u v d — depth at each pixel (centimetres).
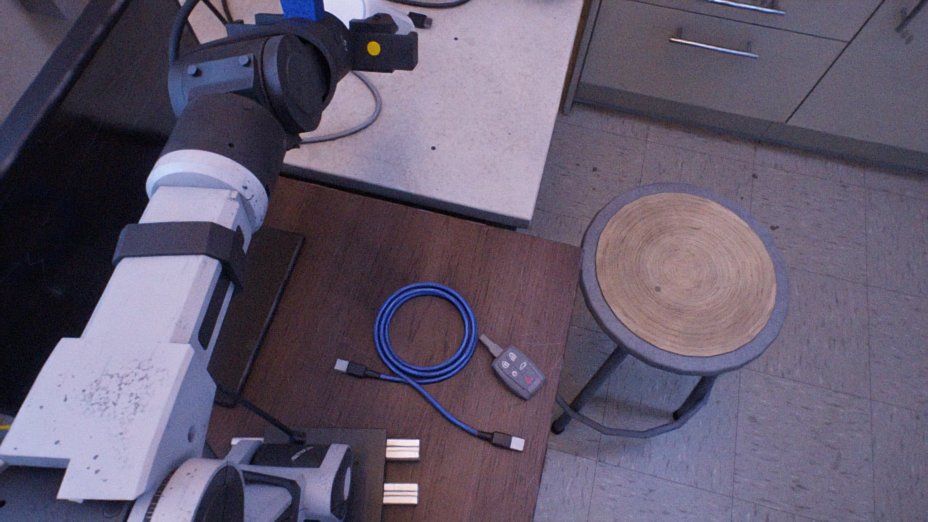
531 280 75.5
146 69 52.0
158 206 29.3
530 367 69.4
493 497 64.8
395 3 94.8
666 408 144.2
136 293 26.2
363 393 69.2
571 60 188.9
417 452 64.6
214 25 92.0
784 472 138.7
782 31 137.0
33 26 74.7
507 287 75.1
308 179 90.4
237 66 33.9
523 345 72.0
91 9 46.9
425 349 71.5
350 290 74.4
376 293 74.3
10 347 44.8
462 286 75.0
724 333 94.3
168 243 27.6
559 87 88.5
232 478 24.9
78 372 23.7
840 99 149.7
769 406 145.0
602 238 100.8
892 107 148.1
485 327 72.8
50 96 43.4
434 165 82.3
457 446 66.9
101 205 50.5
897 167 173.9
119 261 27.6
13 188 41.7
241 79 33.7
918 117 148.9
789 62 143.8
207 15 92.8
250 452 49.9
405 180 81.2
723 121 174.9
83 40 45.6
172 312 25.7
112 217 52.2
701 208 103.7
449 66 89.7
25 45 74.2
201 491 22.0
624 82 162.2
